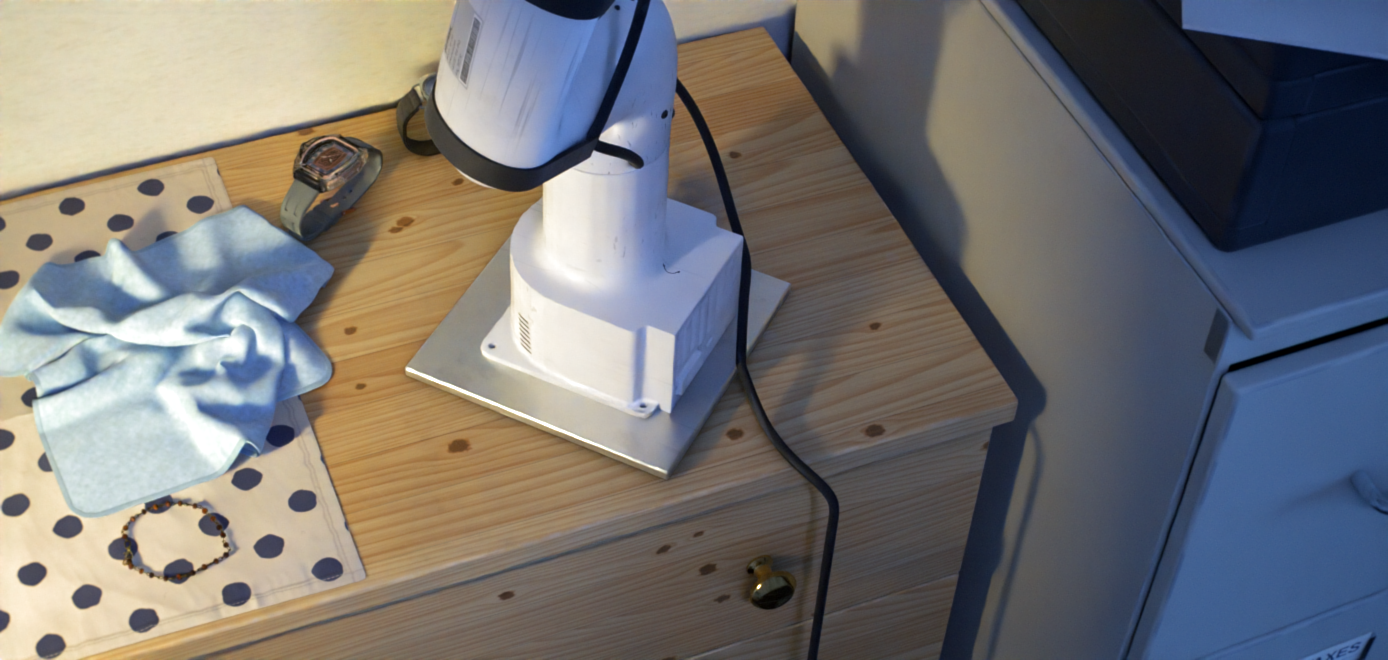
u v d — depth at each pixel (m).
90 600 1.275
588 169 1.293
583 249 1.344
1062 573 1.493
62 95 1.493
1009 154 1.408
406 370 1.413
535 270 1.375
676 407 1.399
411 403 1.401
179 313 1.402
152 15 1.476
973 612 1.664
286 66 1.557
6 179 1.524
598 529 1.344
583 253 1.346
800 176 1.575
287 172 1.552
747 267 1.424
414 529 1.328
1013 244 1.437
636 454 1.369
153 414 1.376
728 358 1.432
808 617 1.538
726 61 1.665
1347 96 1.147
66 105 1.500
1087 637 1.479
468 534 1.328
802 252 1.519
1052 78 1.326
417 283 1.479
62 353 1.411
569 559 1.372
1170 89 1.215
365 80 1.596
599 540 1.353
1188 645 1.425
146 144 1.555
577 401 1.398
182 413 1.372
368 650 1.356
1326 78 1.128
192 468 1.350
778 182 1.569
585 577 1.393
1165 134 1.233
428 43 1.596
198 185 1.537
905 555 1.530
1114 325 1.331
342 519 1.330
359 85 1.598
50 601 1.272
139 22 1.476
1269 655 1.491
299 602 1.284
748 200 1.554
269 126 1.590
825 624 1.554
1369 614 1.513
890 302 1.488
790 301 1.484
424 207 1.533
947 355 1.455
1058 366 1.419
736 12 1.698
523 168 1.185
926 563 1.550
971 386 1.436
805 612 1.531
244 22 1.513
